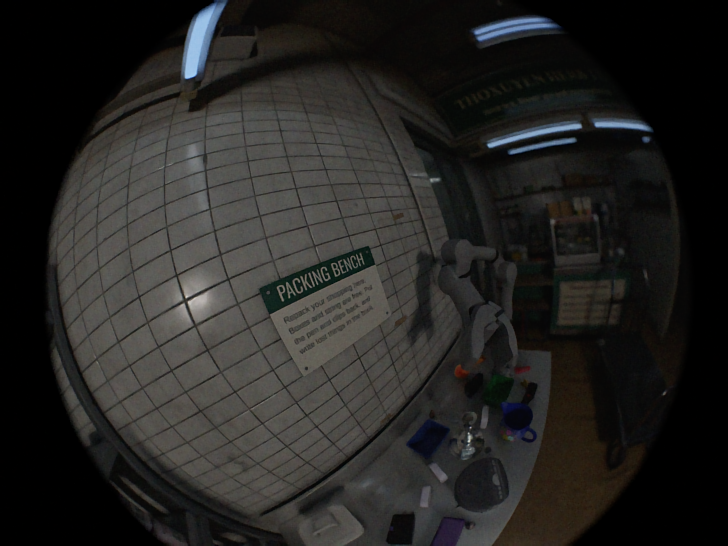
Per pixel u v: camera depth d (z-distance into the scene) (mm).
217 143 207
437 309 715
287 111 303
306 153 358
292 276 345
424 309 649
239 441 227
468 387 545
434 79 884
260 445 256
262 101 247
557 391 769
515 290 1724
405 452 432
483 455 307
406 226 598
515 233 2384
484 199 1719
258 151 277
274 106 274
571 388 680
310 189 372
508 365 500
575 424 416
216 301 247
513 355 232
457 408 531
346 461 398
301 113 331
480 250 415
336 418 394
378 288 495
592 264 747
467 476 243
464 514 153
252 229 292
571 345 1017
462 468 299
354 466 378
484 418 387
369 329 470
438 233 754
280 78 254
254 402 272
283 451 287
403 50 582
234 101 195
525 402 354
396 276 552
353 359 440
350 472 367
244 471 206
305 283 363
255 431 258
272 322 319
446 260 434
